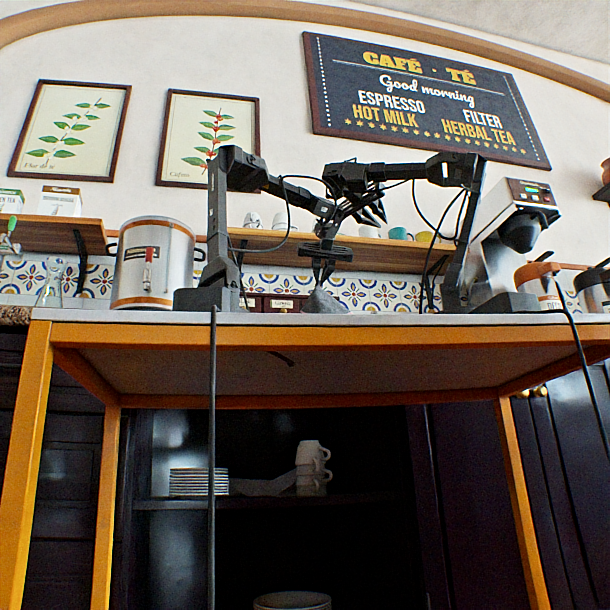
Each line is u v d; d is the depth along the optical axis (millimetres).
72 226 1610
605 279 1686
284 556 1458
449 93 2730
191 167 2109
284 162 2235
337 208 1142
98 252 1792
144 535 1221
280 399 965
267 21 2732
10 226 1457
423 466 1051
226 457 1570
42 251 1764
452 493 1036
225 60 2490
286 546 1474
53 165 1970
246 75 2465
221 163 925
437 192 2358
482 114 2709
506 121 2734
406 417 1098
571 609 961
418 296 2033
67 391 977
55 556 823
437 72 2805
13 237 1656
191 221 1985
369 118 2462
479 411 1145
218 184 903
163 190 2027
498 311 687
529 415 1165
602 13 3074
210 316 562
